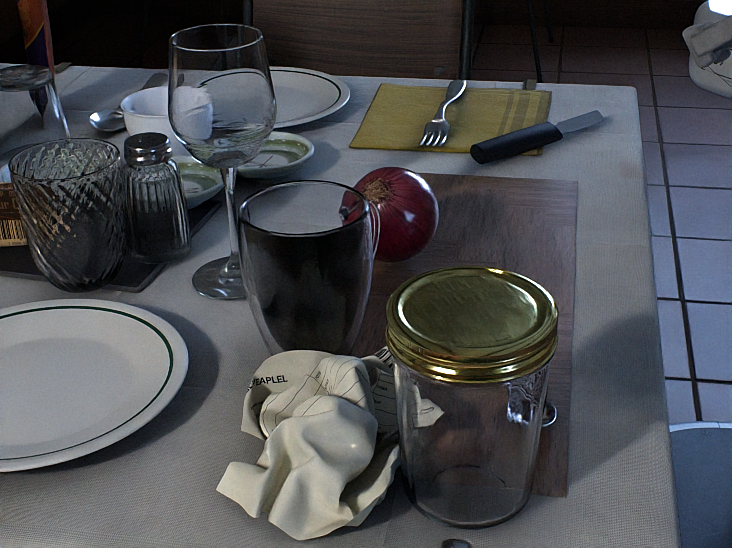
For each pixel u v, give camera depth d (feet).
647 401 2.294
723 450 5.008
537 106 3.863
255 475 1.967
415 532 1.959
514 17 13.491
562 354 2.455
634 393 2.321
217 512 2.019
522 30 13.357
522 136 3.455
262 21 5.282
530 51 12.598
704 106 10.870
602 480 2.073
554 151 3.513
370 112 3.854
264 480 1.960
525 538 1.938
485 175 3.357
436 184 3.298
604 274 2.785
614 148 3.523
